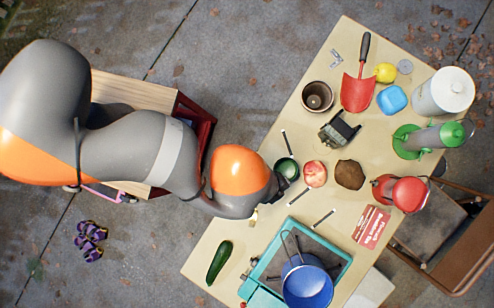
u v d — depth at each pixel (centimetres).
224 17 174.1
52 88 32.9
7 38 196.6
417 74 90.4
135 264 176.6
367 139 92.0
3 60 196.3
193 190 48.0
